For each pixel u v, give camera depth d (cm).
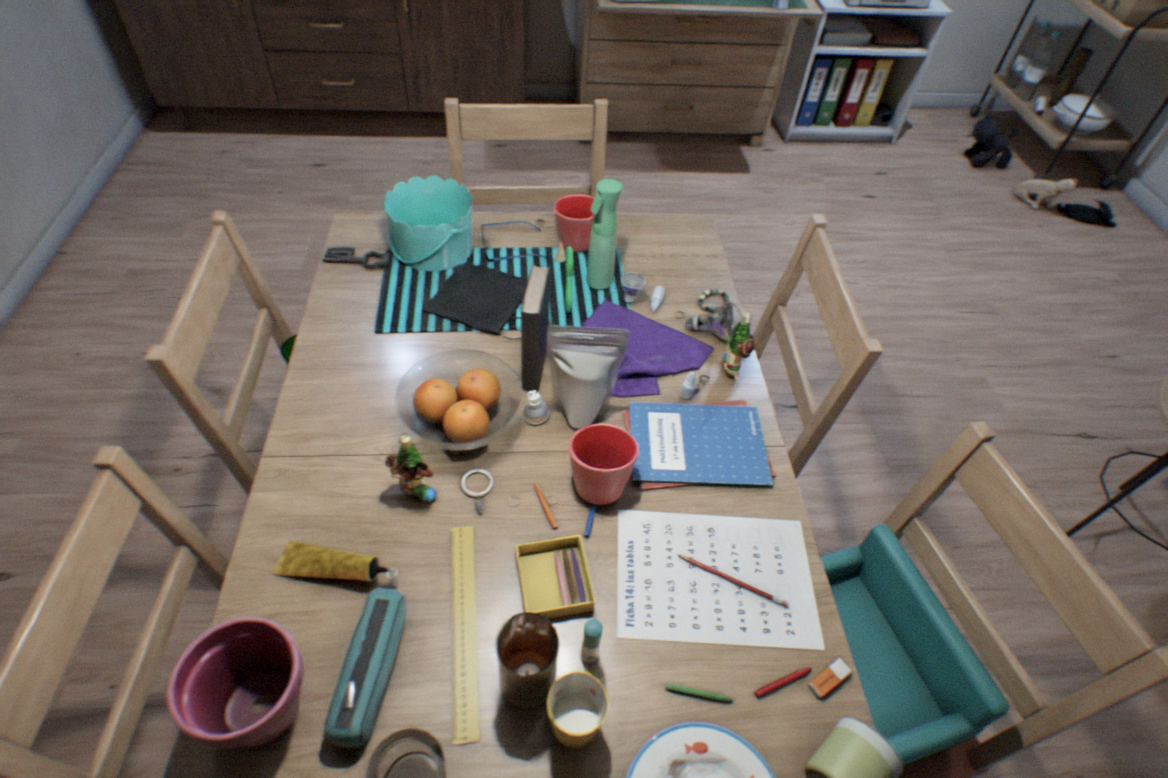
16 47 242.1
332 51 294.5
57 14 263.6
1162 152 314.7
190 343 119.9
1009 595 189.2
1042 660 177.6
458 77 306.1
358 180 302.4
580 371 115.1
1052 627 183.7
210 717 85.3
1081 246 301.1
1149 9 278.9
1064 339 260.2
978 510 207.0
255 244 269.4
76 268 254.2
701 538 111.1
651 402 129.8
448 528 109.8
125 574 178.3
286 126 328.6
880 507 205.7
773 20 296.5
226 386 221.6
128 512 100.5
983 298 273.6
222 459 130.5
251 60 294.7
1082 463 221.2
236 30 285.5
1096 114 313.4
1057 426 231.1
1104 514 208.7
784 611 103.8
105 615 171.0
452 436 114.1
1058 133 323.7
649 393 130.9
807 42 317.3
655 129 330.1
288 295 251.4
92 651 165.2
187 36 285.9
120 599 173.9
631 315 144.6
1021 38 357.3
